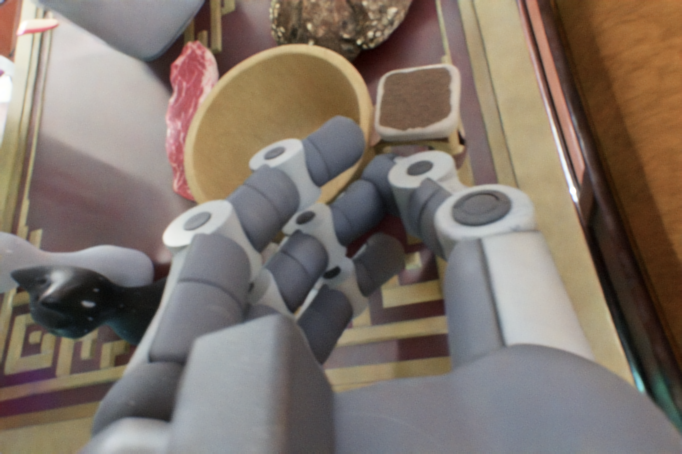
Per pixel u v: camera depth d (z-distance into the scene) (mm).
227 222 138
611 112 411
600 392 69
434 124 190
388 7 299
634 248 417
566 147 706
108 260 306
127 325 245
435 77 197
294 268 166
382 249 203
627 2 418
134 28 377
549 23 523
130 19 370
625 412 68
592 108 433
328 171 171
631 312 561
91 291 217
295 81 276
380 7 297
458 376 75
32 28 498
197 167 259
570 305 115
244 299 127
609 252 590
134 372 96
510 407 68
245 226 145
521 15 798
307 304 192
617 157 405
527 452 64
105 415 89
